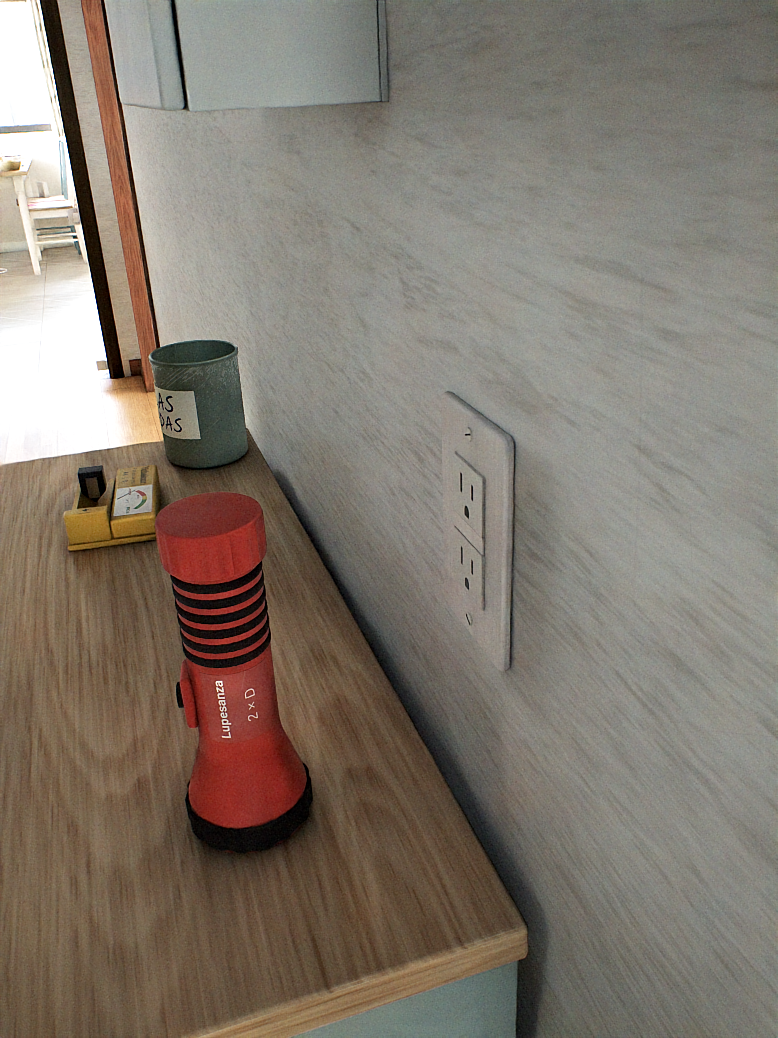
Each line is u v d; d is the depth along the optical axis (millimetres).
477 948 401
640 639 294
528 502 359
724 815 266
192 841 461
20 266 7204
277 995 381
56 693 580
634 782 315
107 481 893
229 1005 378
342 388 618
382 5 411
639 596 290
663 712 288
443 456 429
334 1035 406
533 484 351
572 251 292
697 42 218
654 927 320
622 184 258
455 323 399
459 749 507
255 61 403
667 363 253
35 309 5729
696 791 278
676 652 275
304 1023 384
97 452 966
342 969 391
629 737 313
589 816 356
